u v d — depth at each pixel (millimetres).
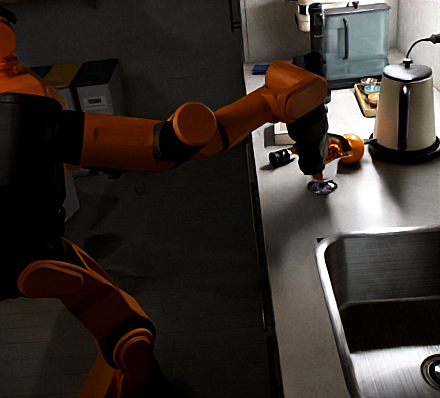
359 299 1191
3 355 2142
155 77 3557
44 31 3441
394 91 1324
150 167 915
